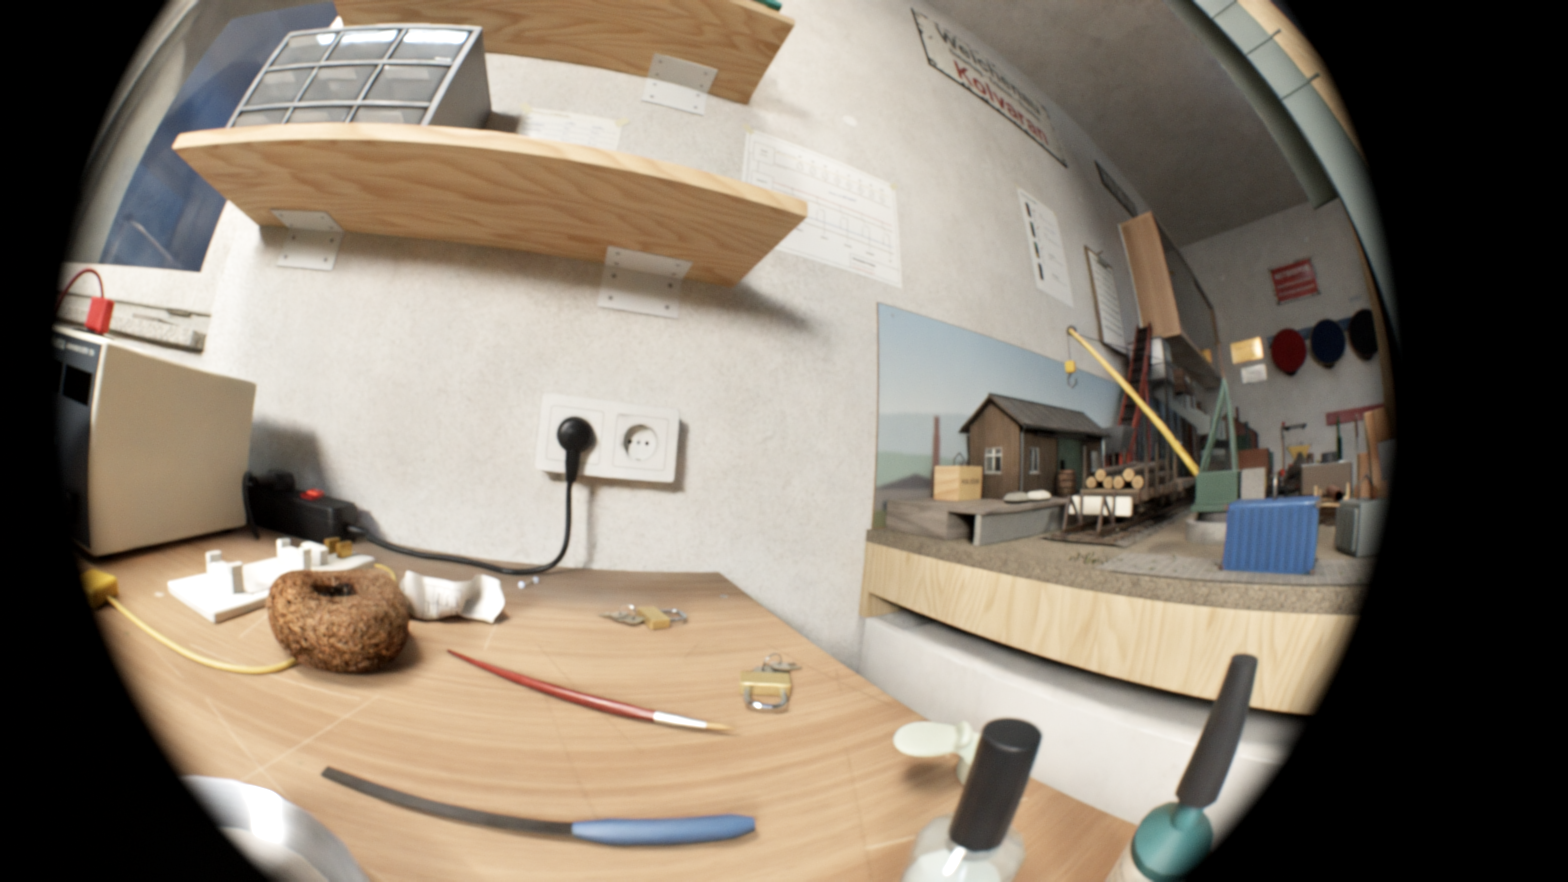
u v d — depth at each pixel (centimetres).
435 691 15.1
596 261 49.9
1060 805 8.1
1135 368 90.4
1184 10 25.0
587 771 12.5
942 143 80.3
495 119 48.1
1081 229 103.5
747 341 55.9
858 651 54.9
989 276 77.4
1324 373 83.1
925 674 40.8
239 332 32.1
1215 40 22.3
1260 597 11.7
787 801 11.7
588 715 16.8
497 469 43.2
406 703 13.3
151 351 24.6
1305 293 94.1
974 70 95.8
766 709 18.7
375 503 37.3
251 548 21.0
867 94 74.1
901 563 49.6
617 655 24.4
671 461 46.1
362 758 8.6
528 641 23.9
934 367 66.4
